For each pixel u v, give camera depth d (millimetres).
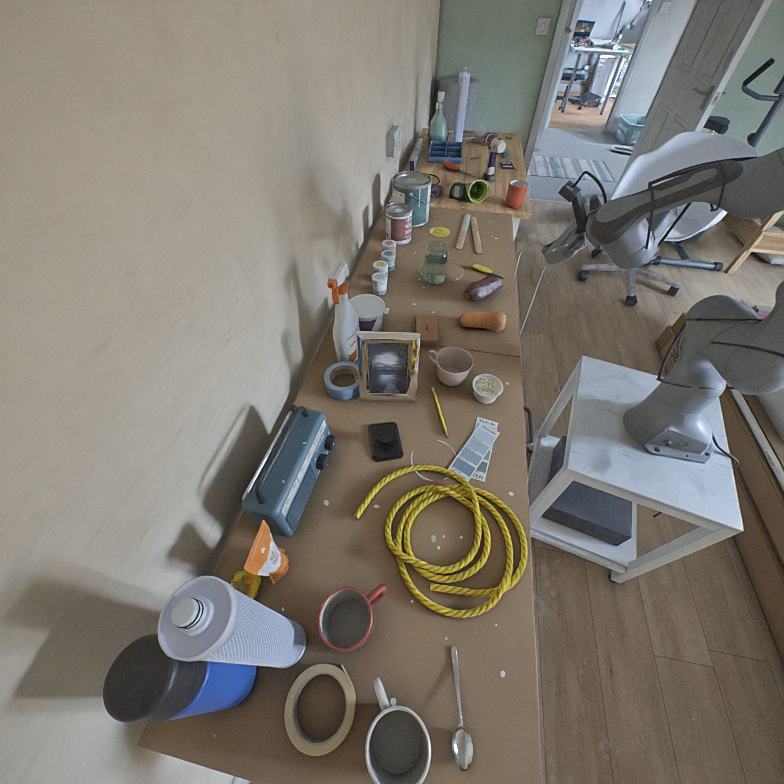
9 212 284
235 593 323
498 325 1004
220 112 506
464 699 520
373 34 1133
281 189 710
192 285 505
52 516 354
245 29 530
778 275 2588
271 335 761
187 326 507
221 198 537
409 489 730
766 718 1049
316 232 920
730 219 2636
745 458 1404
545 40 2535
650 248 804
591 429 1000
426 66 2304
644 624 1209
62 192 320
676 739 1023
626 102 4521
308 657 552
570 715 1060
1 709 329
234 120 539
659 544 1378
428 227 1454
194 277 506
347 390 853
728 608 1236
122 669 335
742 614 1224
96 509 403
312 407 865
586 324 2223
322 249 979
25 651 345
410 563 623
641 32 4049
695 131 2127
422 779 405
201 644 293
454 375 849
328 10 792
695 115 2137
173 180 443
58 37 297
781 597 1169
